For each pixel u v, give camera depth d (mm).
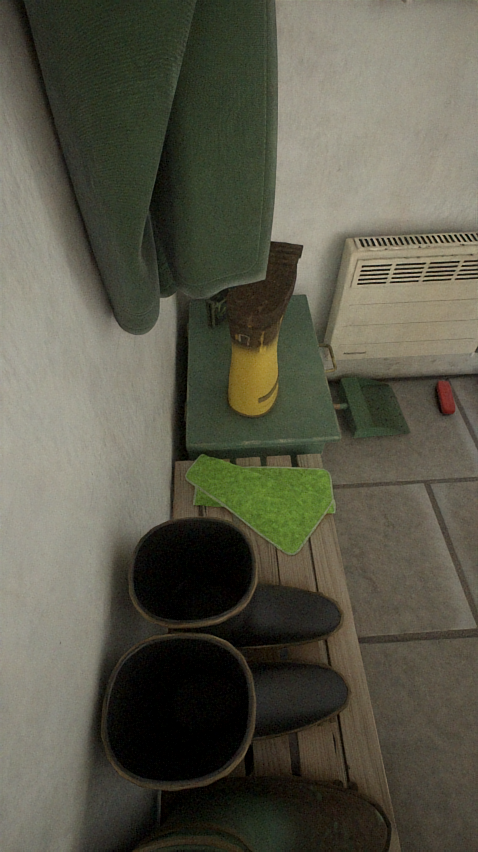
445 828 866
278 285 781
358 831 522
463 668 1035
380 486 1339
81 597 358
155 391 771
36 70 326
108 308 490
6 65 278
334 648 702
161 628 703
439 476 1356
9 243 269
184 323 1317
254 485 869
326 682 620
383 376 1593
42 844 269
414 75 816
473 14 746
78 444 370
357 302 1152
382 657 1053
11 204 275
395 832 568
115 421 493
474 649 1059
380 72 809
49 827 279
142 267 388
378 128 889
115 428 491
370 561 1197
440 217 1066
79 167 336
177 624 407
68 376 356
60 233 356
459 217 1068
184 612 625
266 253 429
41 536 291
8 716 239
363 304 1159
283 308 770
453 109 867
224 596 642
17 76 293
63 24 259
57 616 309
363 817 534
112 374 491
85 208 374
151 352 752
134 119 287
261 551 803
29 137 307
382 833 531
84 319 405
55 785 291
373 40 768
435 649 1061
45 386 310
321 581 767
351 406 1457
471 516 1272
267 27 297
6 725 236
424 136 907
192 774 349
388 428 1421
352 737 630
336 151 923
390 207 1036
